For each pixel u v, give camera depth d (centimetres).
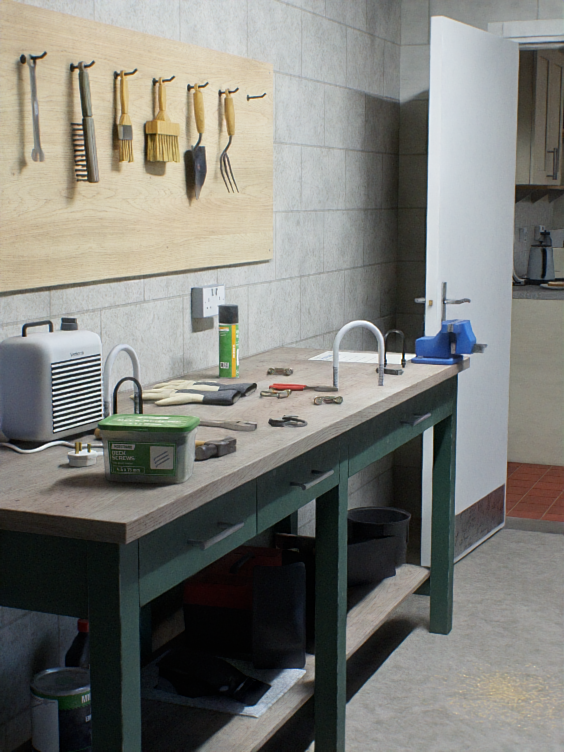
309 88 431.4
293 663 318.7
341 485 298.7
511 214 510.5
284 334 423.6
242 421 276.6
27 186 276.4
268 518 257.8
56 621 300.6
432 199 436.9
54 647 300.5
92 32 297.5
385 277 522.9
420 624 413.7
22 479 225.6
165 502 209.0
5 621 280.8
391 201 524.3
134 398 287.2
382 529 438.0
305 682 310.8
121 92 307.1
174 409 298.8
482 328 487.8
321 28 438.5
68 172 291.5
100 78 302.1
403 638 400.6
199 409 298.9
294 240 426.9
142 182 324.2
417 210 530.4
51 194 285.4
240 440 261.5
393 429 335.1
